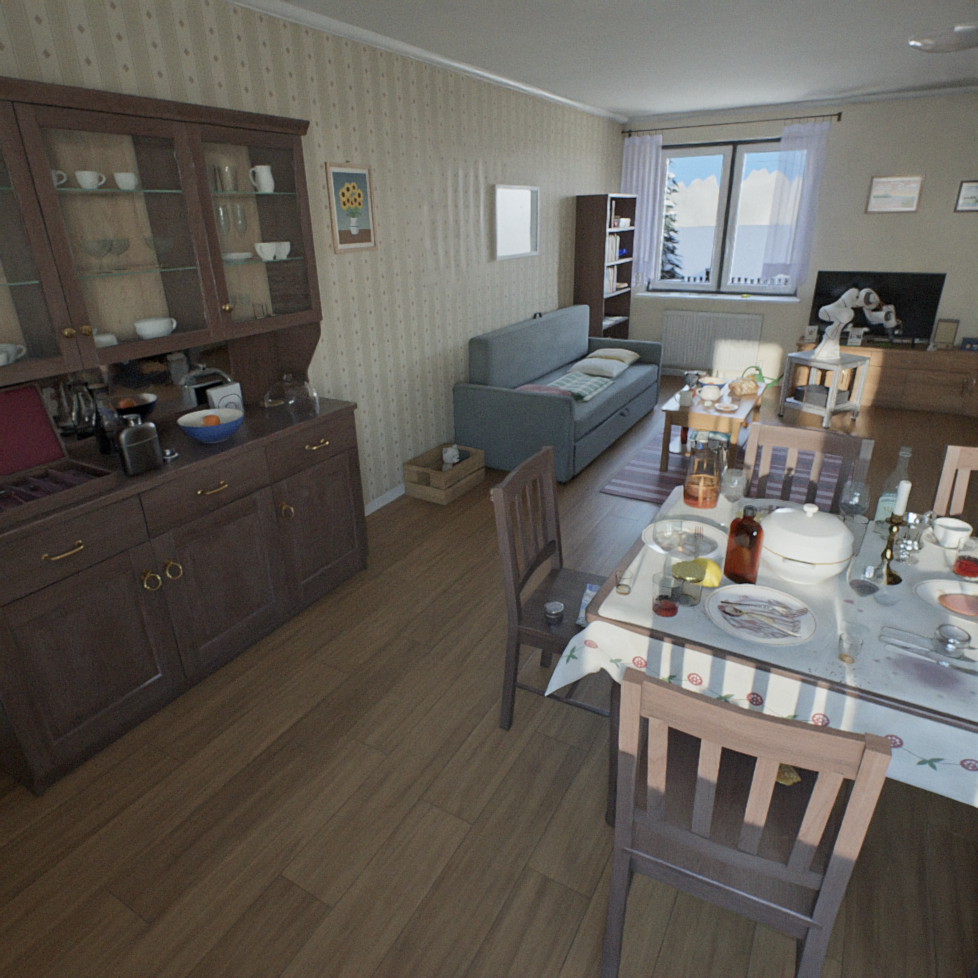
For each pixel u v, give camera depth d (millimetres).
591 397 4536
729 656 1403
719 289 6533
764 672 1373
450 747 2165
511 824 1888
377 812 1935
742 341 6390
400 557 3375
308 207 2657
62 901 1702
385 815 1925
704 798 1153
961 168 5197
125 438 2074
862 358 5108
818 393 5224
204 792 2016
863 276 5547
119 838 1872
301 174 2595
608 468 4480
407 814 1926
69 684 2008
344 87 3114
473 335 4560
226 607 2498
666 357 6829
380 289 3607
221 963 1551
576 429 4129
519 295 5053
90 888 1733
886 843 1806
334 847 1830
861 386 5217
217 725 2282
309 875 1754
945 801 1929
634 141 6089
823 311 5116
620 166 6420
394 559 3357
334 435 2855
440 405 4352
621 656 1528
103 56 2169
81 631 2011
